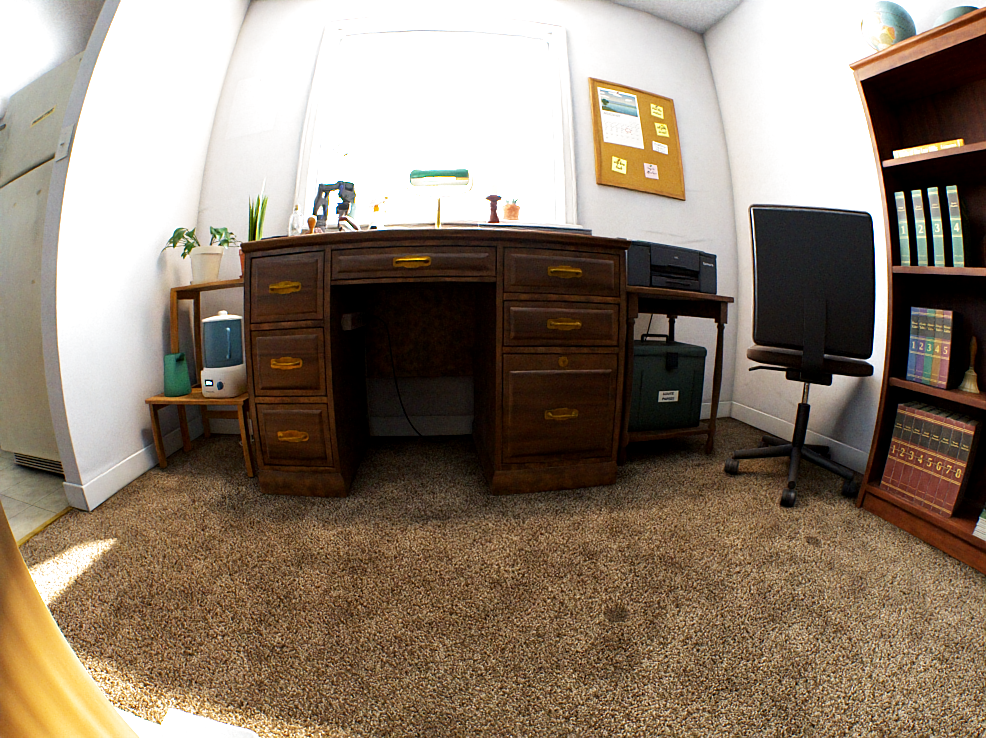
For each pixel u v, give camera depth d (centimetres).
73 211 60.0
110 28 44.1
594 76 157.8
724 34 140.9
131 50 58.3
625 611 65.5
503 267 109.8
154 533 72.4
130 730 12.6
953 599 32.1
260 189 144.7
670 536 90.5
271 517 94.9
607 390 119.3
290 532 89.1
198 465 120.3
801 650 42.5
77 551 51.6
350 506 107.8
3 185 51.3
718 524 92.8
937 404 69.0
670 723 36.8
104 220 76.0
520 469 119.5
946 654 22.6
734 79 149.0
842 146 96.6
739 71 142.6
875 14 41.7
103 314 83.1
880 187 66.7
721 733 32.2
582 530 97.7
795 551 72.4
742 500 104.1
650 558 82.4
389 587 73.3
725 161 175.5
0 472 64.7
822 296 82.9
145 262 105.2
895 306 71.8
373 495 116.1
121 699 24.9
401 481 126.9
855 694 27.7
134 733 12.8
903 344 75.2
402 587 74.0
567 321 113.8
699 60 162.6
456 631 62.1
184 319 140.4
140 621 42.5
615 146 164.8
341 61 144.4
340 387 117.3
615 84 158.3
